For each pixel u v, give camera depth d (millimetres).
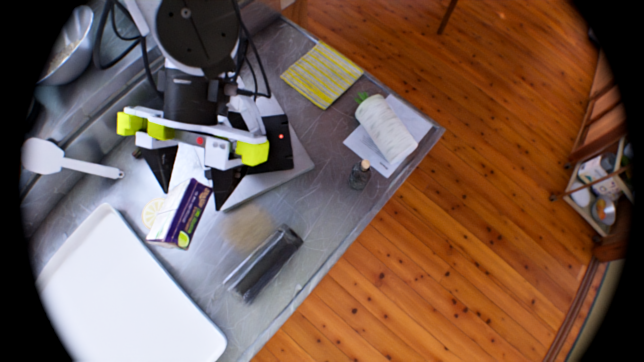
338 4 1842
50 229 497
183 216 260
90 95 457
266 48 668
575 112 1655
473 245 1333
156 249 500
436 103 1600
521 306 1242
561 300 1254
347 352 1156
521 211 1403
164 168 296
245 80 633
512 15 1935
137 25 184
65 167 485
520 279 1285
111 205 502
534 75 1733
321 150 583
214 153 253
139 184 540
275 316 474
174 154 307
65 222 505
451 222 1367
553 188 1458
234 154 265
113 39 504
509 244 1342
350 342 1170
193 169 556
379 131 537
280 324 466
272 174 543
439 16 1859
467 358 1160
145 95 545
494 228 1366
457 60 1724
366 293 1241
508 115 1603
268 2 637
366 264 1283
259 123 456
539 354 1165
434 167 1462
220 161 254
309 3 1836
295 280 495
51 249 482
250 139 246
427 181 1434
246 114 406
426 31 1797
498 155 1507
